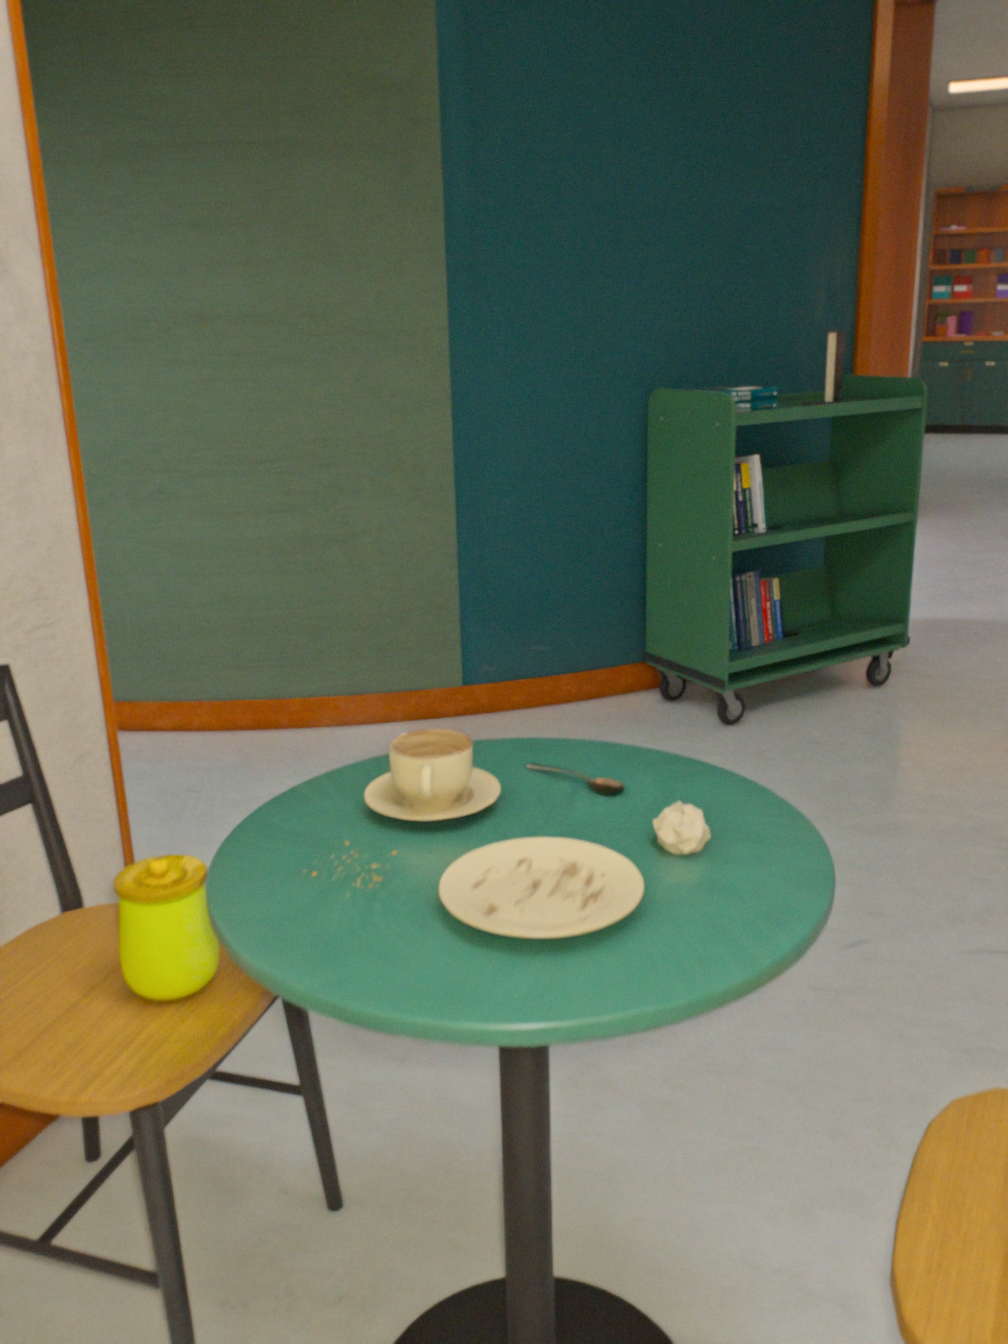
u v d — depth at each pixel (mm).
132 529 3460
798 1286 1529
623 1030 864
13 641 1724
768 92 3564
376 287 3288
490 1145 1803
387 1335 1473
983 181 10481
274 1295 1538
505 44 3185
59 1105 1233
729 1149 1780
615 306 3498
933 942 2333
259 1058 2030
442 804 1211
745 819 1179
